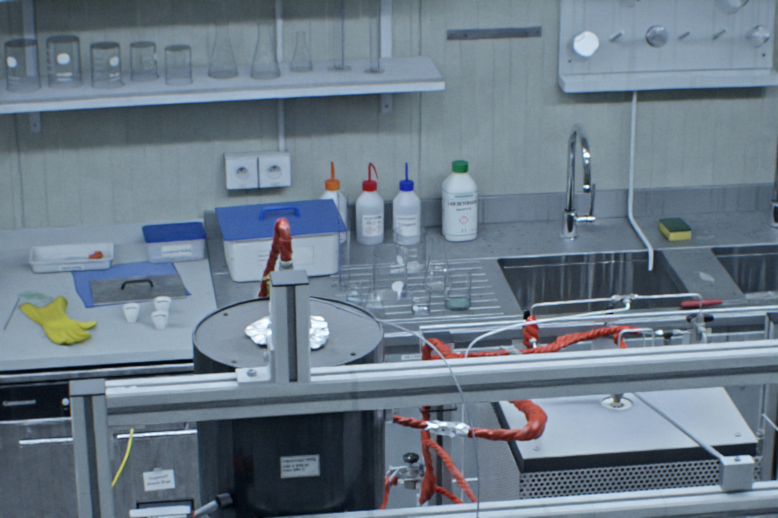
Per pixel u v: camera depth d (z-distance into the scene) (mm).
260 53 5839
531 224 6132
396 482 3618
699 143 6142
